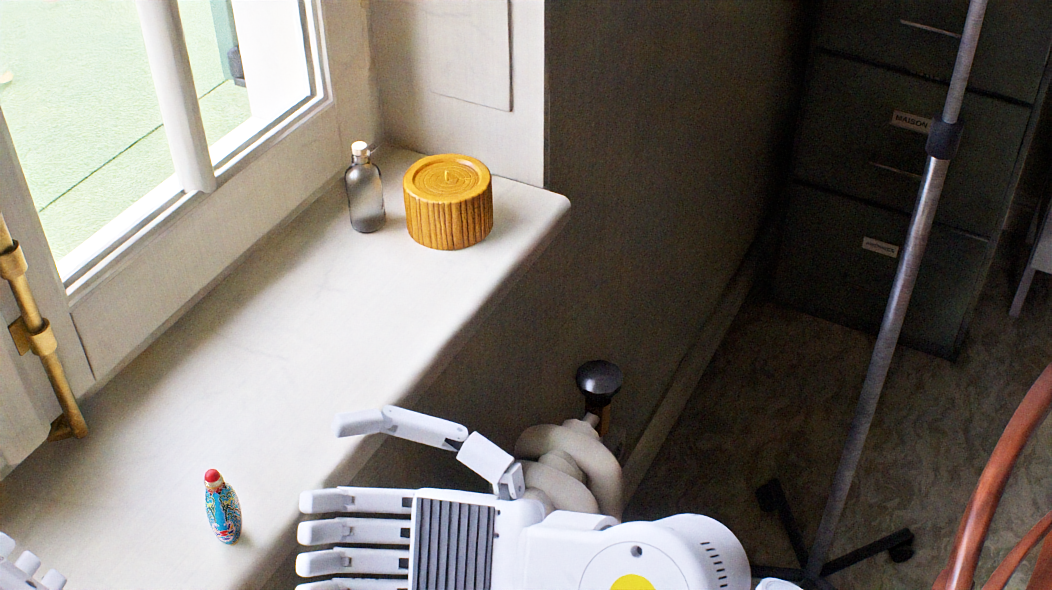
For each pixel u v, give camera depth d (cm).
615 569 54.1
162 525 81.6
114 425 89.9
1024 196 258.4
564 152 119.0
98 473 85.6
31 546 79.6
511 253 108.1
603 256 143.9
